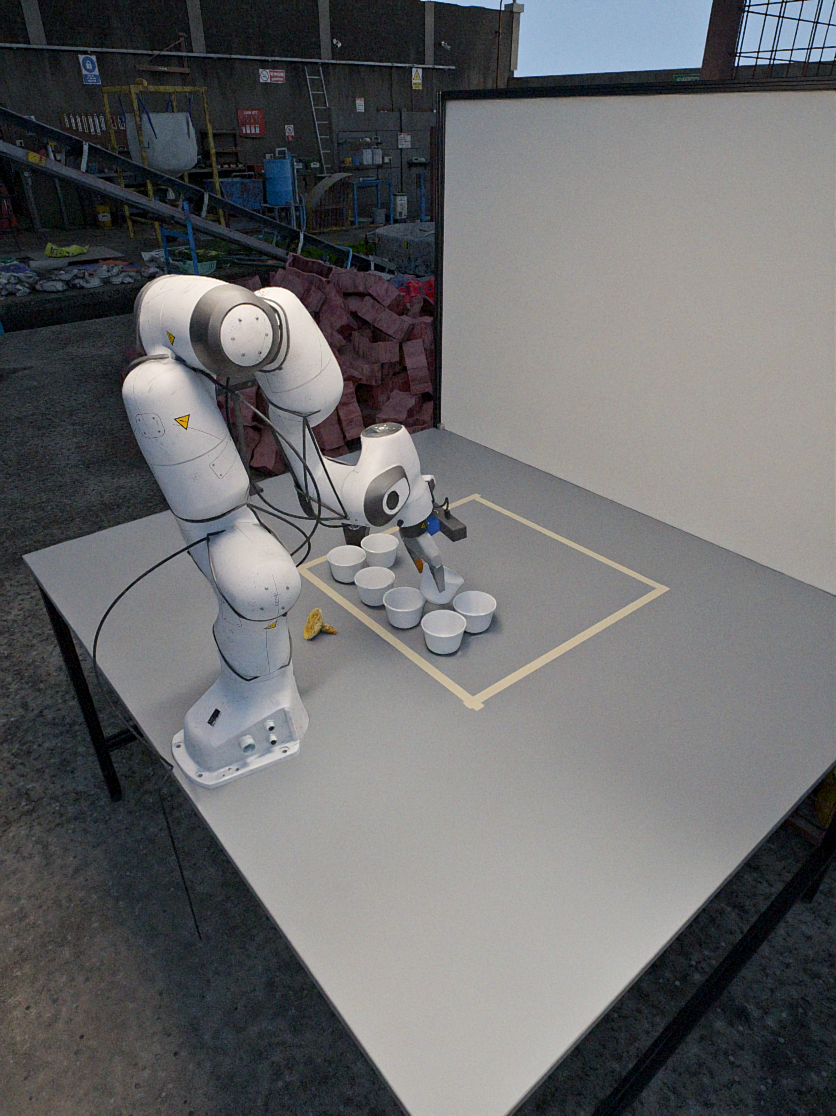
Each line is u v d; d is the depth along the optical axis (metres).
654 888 0.958
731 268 1.477
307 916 0.925
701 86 1.389
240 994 1.650
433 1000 0.837
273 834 1.031
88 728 1.955
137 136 10.919
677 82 1.416
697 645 1.398
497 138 1.817
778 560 1.617
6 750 2.289
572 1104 1.464
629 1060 1.532
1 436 4.552
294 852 1.006
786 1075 1.508
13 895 1.861
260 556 0.949
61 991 1.656
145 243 11.575
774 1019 1.601
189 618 1.478
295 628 1.448
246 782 1.112
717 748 1.170
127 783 2.174
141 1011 1.619
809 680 1.311
